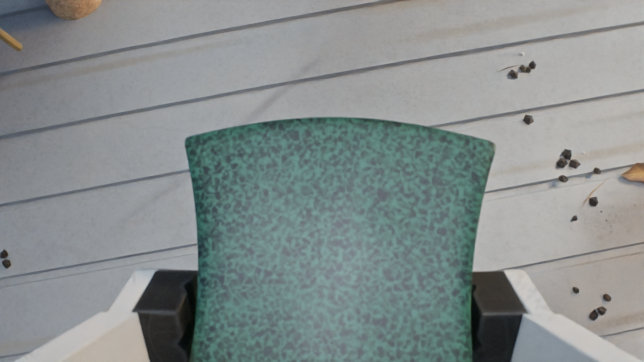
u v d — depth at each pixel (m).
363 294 0.088
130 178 0.383
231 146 0.097
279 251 0.091
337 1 0.413
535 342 0.084
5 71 0.411
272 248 0.092
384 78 0.394
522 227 0.360
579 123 0.378
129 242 0.371
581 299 0.346
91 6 0.417
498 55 0.394
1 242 0.375
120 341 0.084
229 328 0.089
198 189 0.095
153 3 0.420
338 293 0.089
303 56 0.401
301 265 0.090
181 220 0.373
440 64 0.395
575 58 0.391
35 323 0.359
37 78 0.408
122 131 0.393
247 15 0.413
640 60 0.388
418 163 0.093
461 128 0.384
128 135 0.392
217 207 0.094
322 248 0.091
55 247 0.372
